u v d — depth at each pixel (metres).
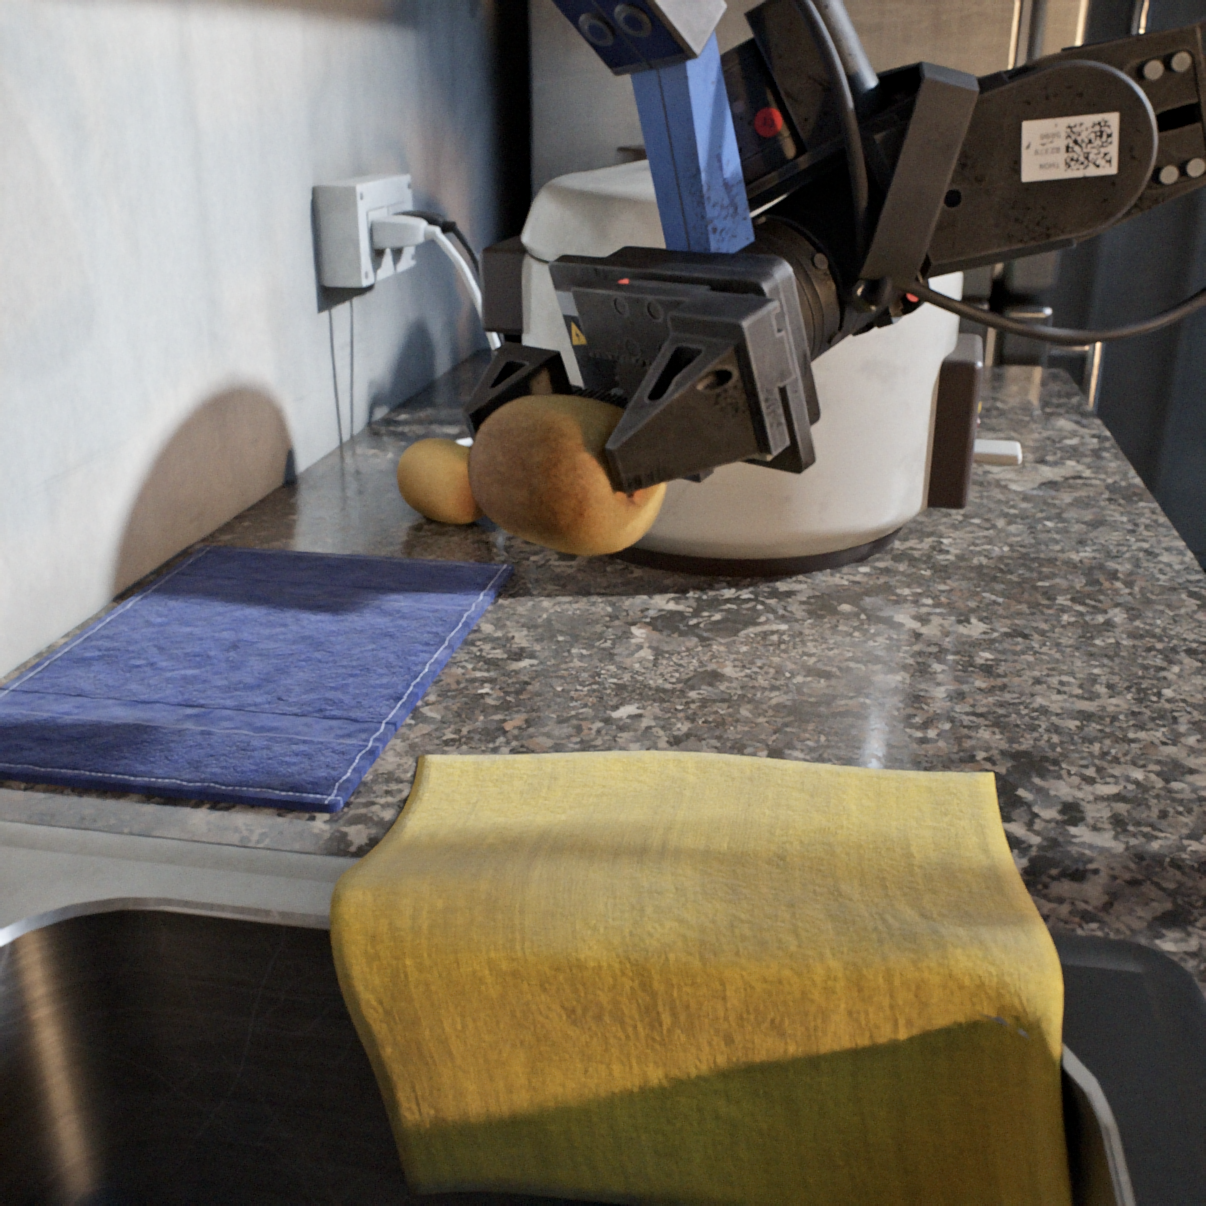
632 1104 0.434
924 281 0.499
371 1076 0.460
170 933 0.458
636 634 0.680
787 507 0.720
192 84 0.773
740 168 0.451
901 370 0.719
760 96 0.457
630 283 0.435
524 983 0.428
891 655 0.656
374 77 1.058
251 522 0.852
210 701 0.597
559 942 0.430
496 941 0.432
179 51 0.756
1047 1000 0.400
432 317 1.246
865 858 0.483
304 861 0.475
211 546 0.795
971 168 0.440
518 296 0.801
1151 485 3.101
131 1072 0.473
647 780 0.537
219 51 0.803
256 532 0.833
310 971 0.451
